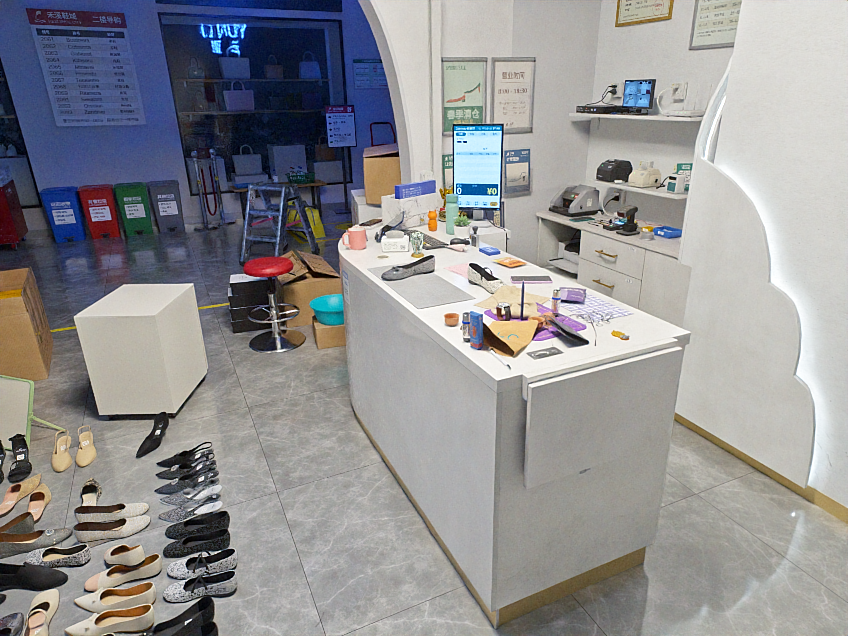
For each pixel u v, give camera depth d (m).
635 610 1.925
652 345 1.715
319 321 3.894
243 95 7.836
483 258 2.613
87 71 6.617
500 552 1.756
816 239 2.205
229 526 2.321
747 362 2.492
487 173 3.119
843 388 2.212
